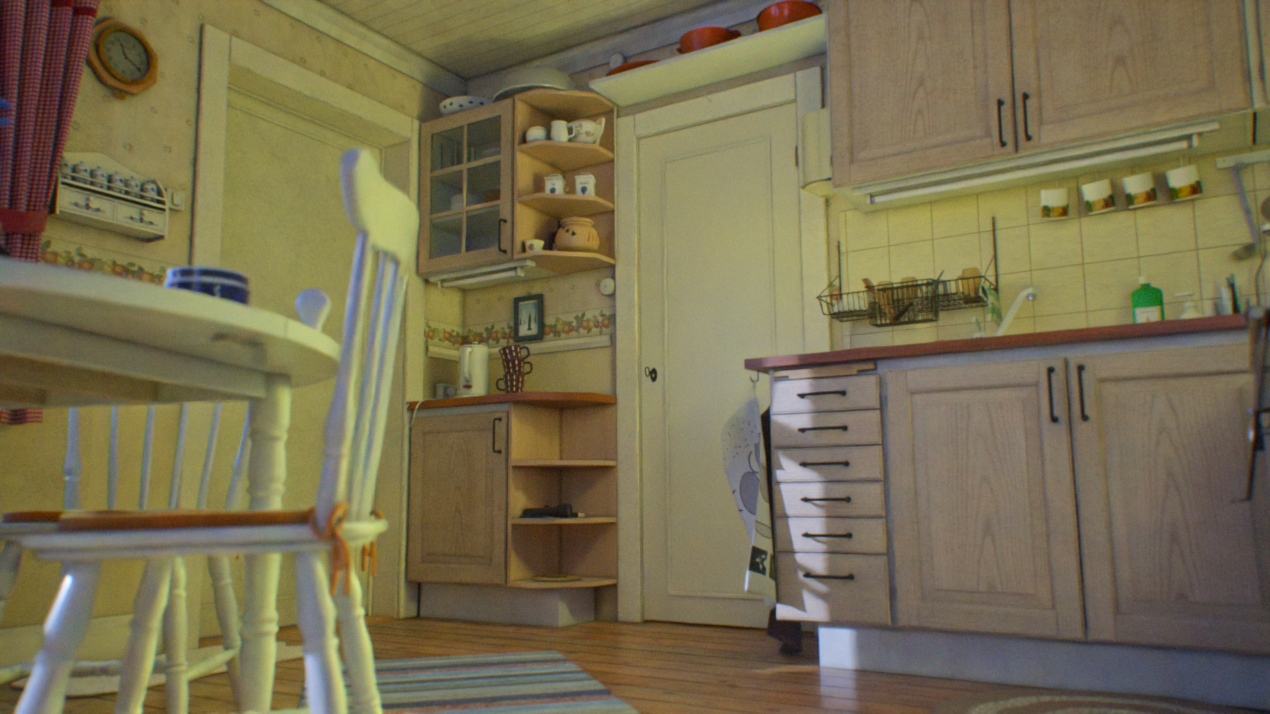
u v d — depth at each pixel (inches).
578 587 148.39
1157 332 92.22
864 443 107.27
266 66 141.81
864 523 106.14
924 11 120.71
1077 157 111.91
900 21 122.24
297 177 153.74
